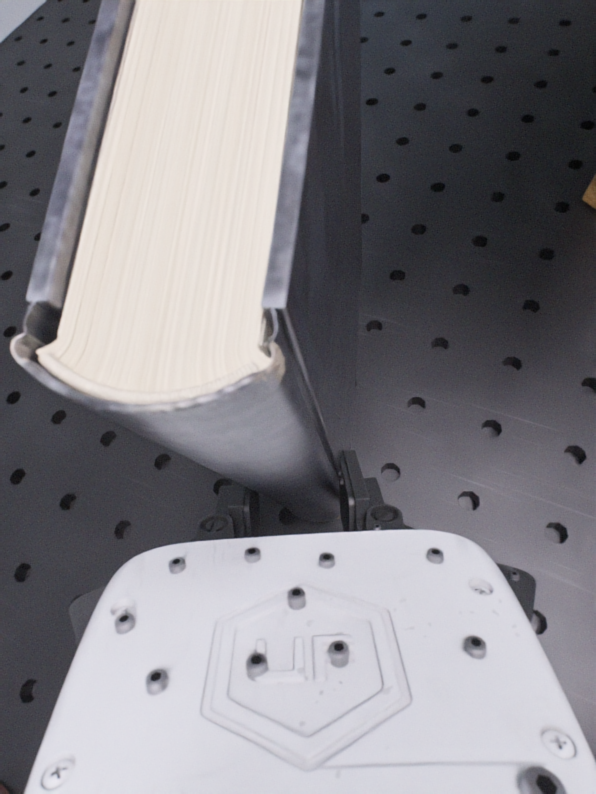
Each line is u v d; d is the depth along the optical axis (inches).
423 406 13.57
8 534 13.48
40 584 12.67
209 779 3.00
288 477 4.67
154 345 2.46
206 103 2.88
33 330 2.51
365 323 14.71
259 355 2.38
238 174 2.70
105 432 14.48
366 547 4.98
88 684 3.75
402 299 14.89
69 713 3.55
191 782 3.00
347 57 4.63
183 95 2.93
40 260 2.55
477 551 4.91
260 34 2.99
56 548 13.06
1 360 16.49
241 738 3.22
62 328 2.56
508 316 14.00
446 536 5.11
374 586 4.46
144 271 2.60
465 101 18.61
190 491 13.16
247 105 2.84
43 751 3.36
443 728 3.23
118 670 3.82
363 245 16.14
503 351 13.51
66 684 3.83
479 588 4.53
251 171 2.70
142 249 2.64
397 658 3.77
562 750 3.15
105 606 4.50
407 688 3.53
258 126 2.79
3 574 12.97
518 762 3.05
